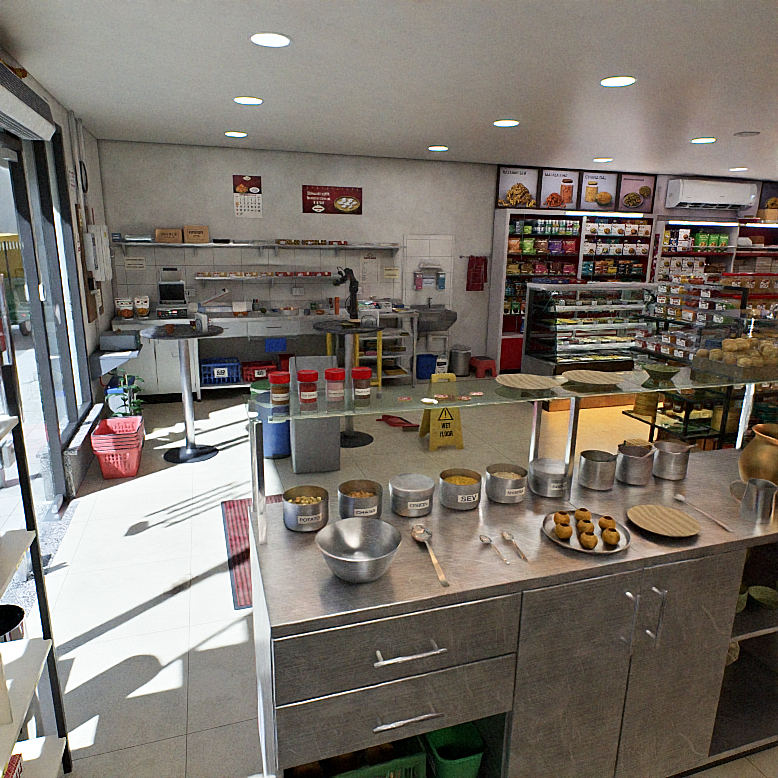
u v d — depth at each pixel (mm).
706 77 3297
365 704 1304
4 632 1930
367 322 4629
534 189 7282
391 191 6743
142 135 5488
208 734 1990
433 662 1336
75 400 4112
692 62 3032
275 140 5643
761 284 3958
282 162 6299
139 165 5885
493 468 1843
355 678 1278
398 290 7055
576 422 1713
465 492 1684
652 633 1520
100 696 2147
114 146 5777
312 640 1220
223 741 1964
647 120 4459
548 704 1486
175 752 1919
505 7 2364
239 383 6166
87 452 4230
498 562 1431
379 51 2939
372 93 3780
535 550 1490
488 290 7436
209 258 6299
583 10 2381
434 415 4724
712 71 3182
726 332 4396
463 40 2759
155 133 5371
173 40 2827
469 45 2827
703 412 5945
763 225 8006
